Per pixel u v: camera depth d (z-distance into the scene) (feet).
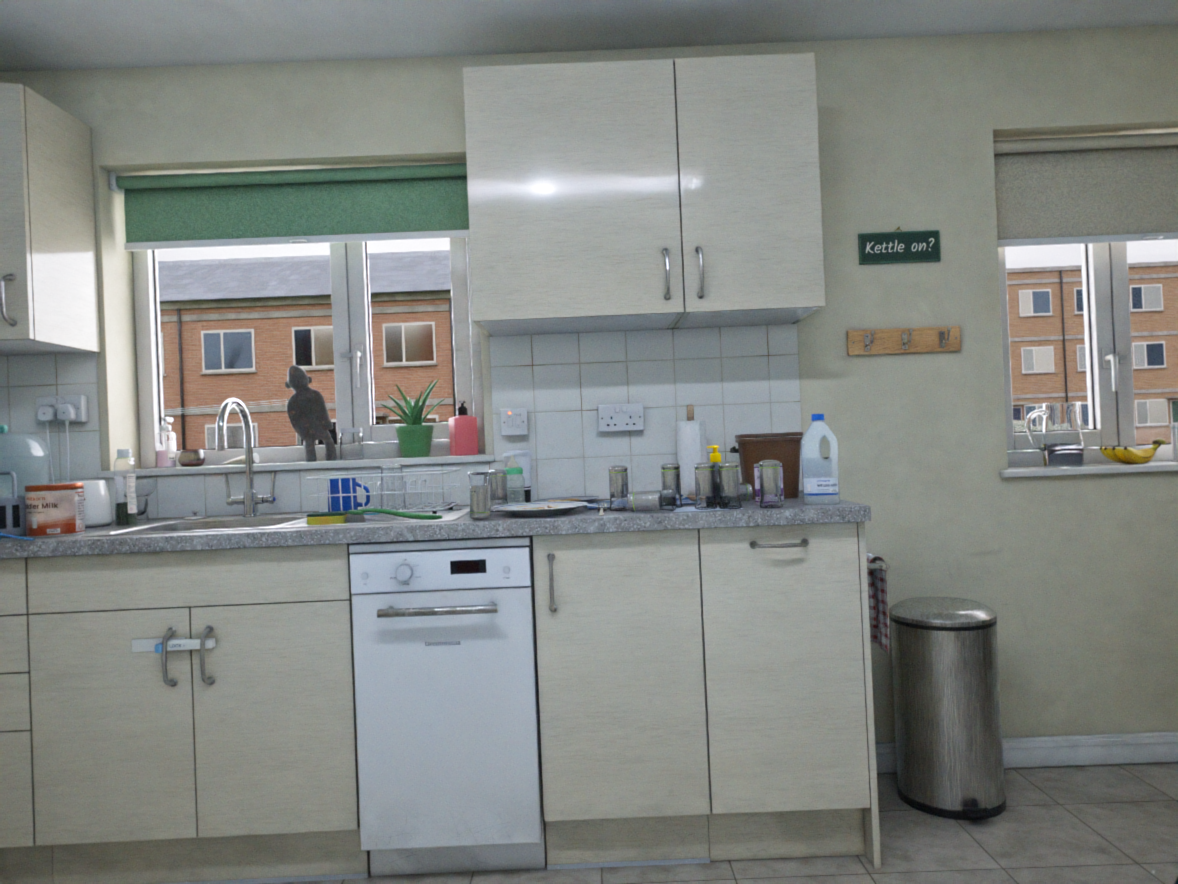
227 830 6.711
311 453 8.822
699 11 8.001
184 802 6.712
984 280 8.685
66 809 6.708
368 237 8.945
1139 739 8.588
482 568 6.675
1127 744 8.597
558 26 8.170
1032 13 8.340
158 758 6.714
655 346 8.643
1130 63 8.709
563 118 7.593
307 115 8.678
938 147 8.696
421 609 6.495
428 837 6.669
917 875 6.606
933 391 8.673
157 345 9.318
